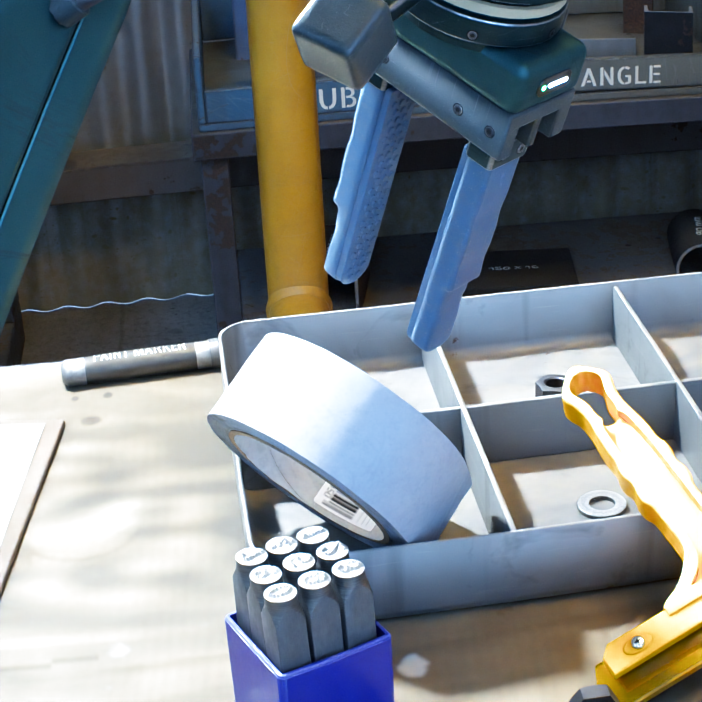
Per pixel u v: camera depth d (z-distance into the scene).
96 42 0.372
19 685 0.688
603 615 0.712
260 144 2.043
